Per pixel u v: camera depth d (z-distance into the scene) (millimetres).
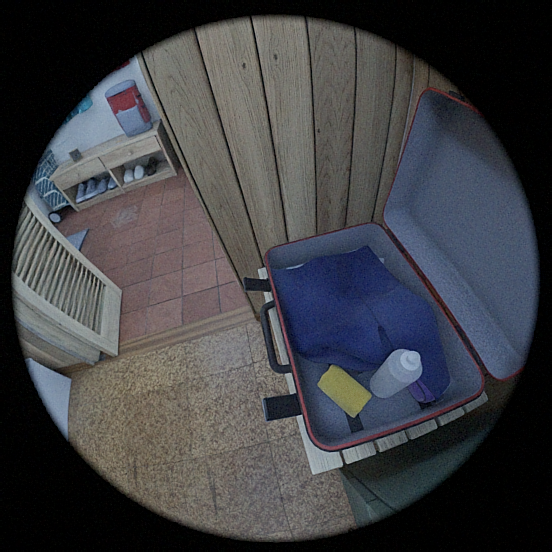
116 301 1225
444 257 472
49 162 1741
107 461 782
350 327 437
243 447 783
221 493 697
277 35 335
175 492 707
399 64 402
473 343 359
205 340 1065
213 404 889
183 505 677
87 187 2083
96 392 975
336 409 418
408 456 443
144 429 857
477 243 386
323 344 447
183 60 335
